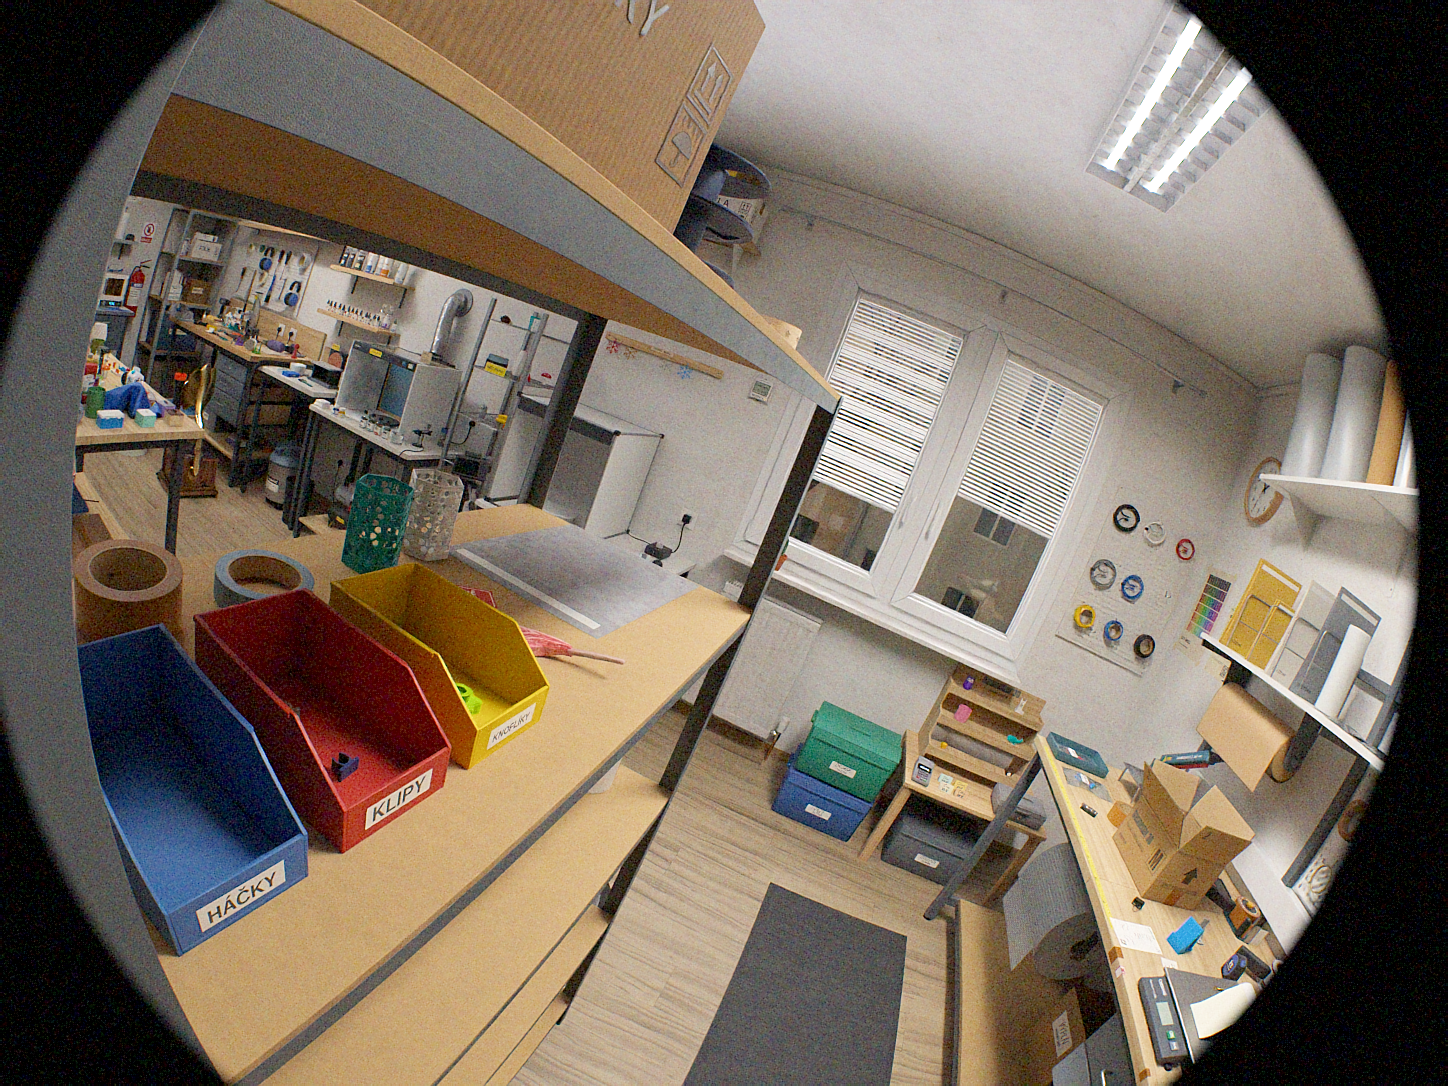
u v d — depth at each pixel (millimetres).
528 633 634
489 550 847
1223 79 706
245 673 304
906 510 2742
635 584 940
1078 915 1355
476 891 347
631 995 1482
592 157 283
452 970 586
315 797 300
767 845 2409
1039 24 938
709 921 1889
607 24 232
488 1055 760
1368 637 921
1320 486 1258
